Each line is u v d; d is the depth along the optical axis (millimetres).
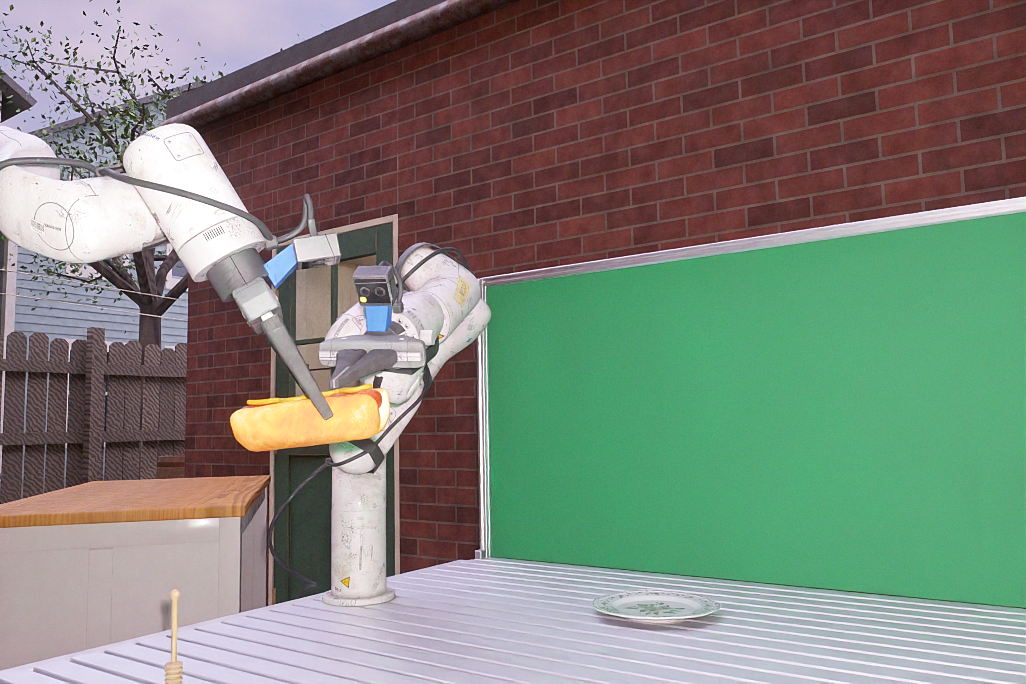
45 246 721
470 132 3445
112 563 1855
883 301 1382
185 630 1204
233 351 4307
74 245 709
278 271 752
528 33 3301
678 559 1560
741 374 1515
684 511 1560
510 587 1469
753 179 2704
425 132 3599
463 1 3357
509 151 3315
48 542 1826
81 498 2209
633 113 2989
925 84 2415
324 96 4020
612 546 1643
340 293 5276
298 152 4107
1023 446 1251
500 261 3302
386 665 1007
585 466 1692
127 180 715
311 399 717
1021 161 2256
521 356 1806
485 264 3347
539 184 3215
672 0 2928
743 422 1506
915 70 2434
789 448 1455
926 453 1328
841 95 2555
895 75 2466
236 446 4235
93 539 1849
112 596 1851
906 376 1353
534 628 1173
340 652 1070
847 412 1402
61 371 6272
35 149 805
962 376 1306
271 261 752
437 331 1062
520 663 1004
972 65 2345
